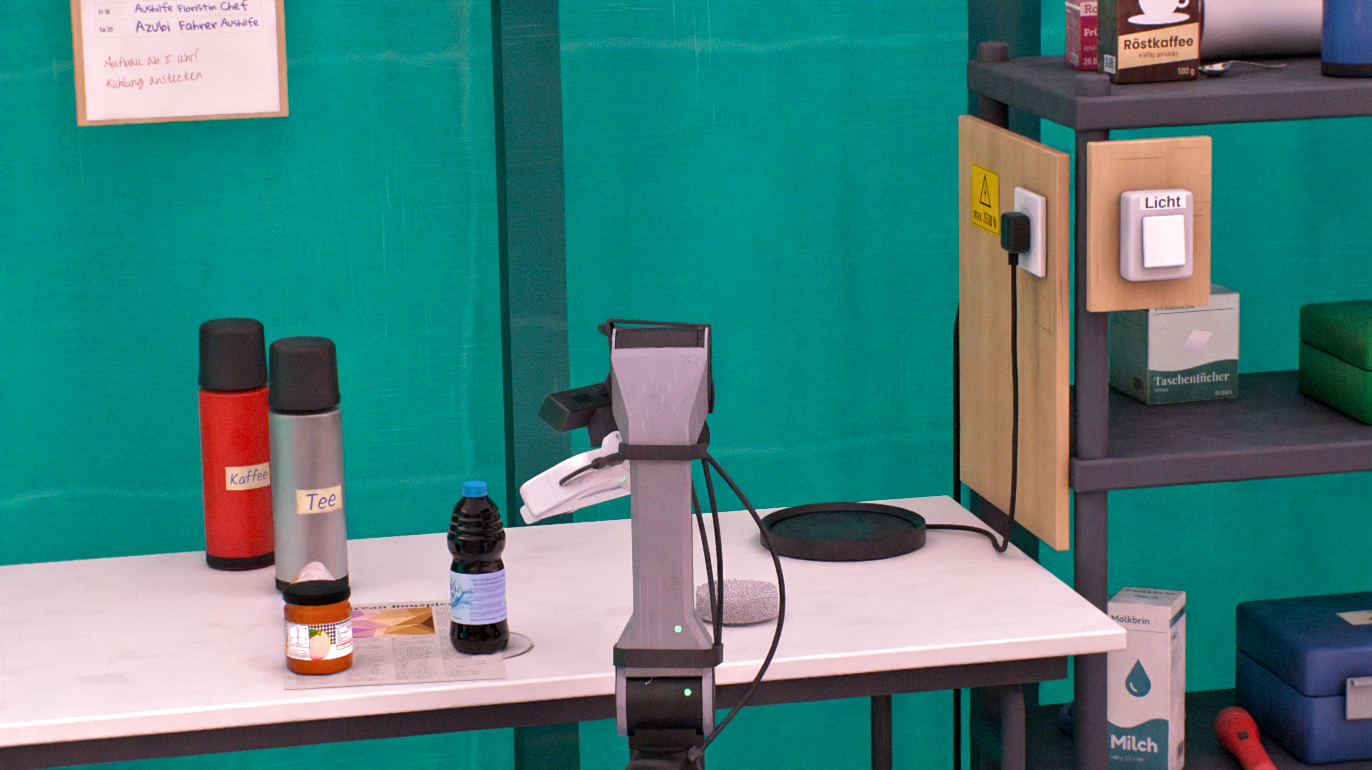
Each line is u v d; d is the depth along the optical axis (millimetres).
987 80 3893
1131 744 3840
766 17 4068
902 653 3441
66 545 4041
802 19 4079
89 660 3458
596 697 3419
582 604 3624
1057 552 4301
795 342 4158
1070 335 4252
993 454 3910
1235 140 4259
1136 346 3967
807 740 4264
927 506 4008
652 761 2955
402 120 4017
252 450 3762
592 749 4224
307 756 4120
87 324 3995
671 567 2952
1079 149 3635
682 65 4067
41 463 4020
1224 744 3926
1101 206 3617
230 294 3978
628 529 3931
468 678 3367
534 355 4001
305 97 3961
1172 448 3734
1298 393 3994
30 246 3968
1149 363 3940
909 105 4138
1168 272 3612
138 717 3282
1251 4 3858
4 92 3926
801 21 4079
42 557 4040
